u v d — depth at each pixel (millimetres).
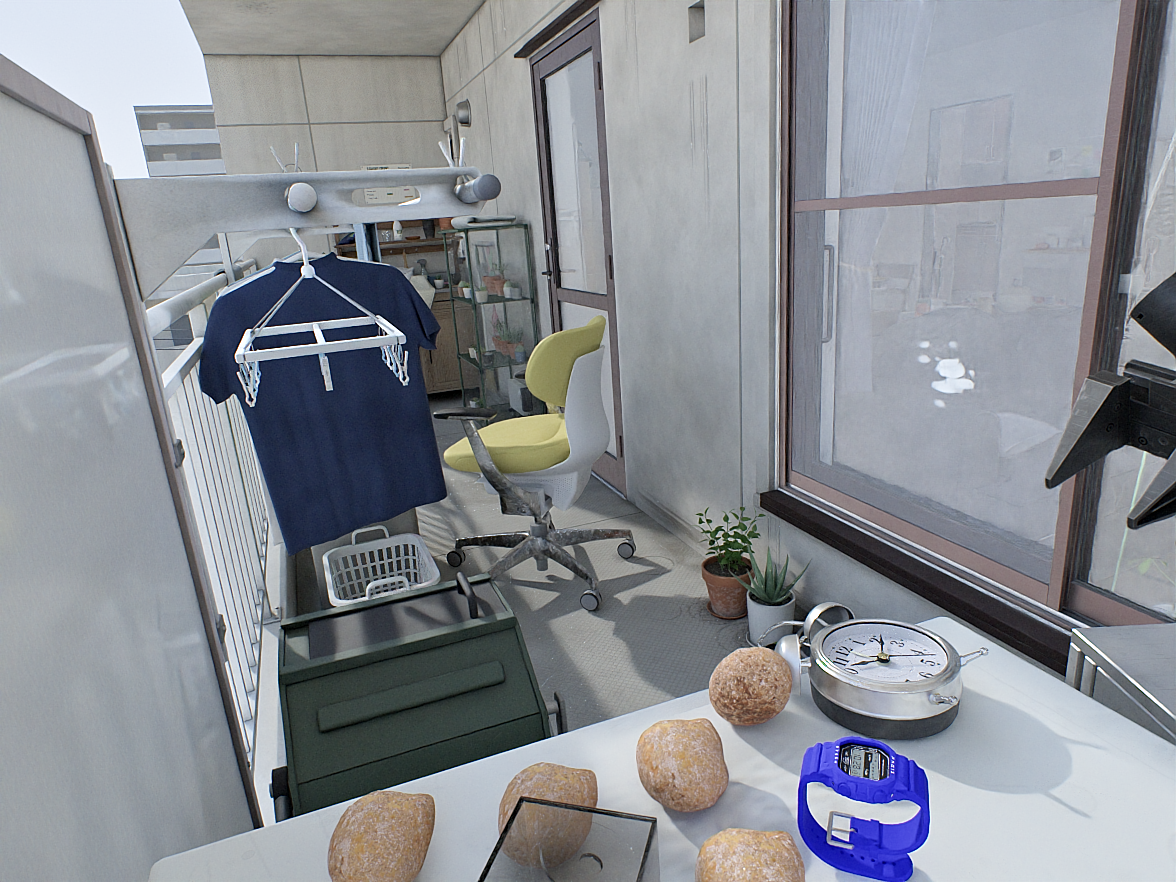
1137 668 681
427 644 976
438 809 508
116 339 884
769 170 2011
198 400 1680
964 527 1654
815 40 1921
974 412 2157
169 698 832
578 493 2616
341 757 882
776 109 1974
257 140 5161
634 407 3210
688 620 2398
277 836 495
